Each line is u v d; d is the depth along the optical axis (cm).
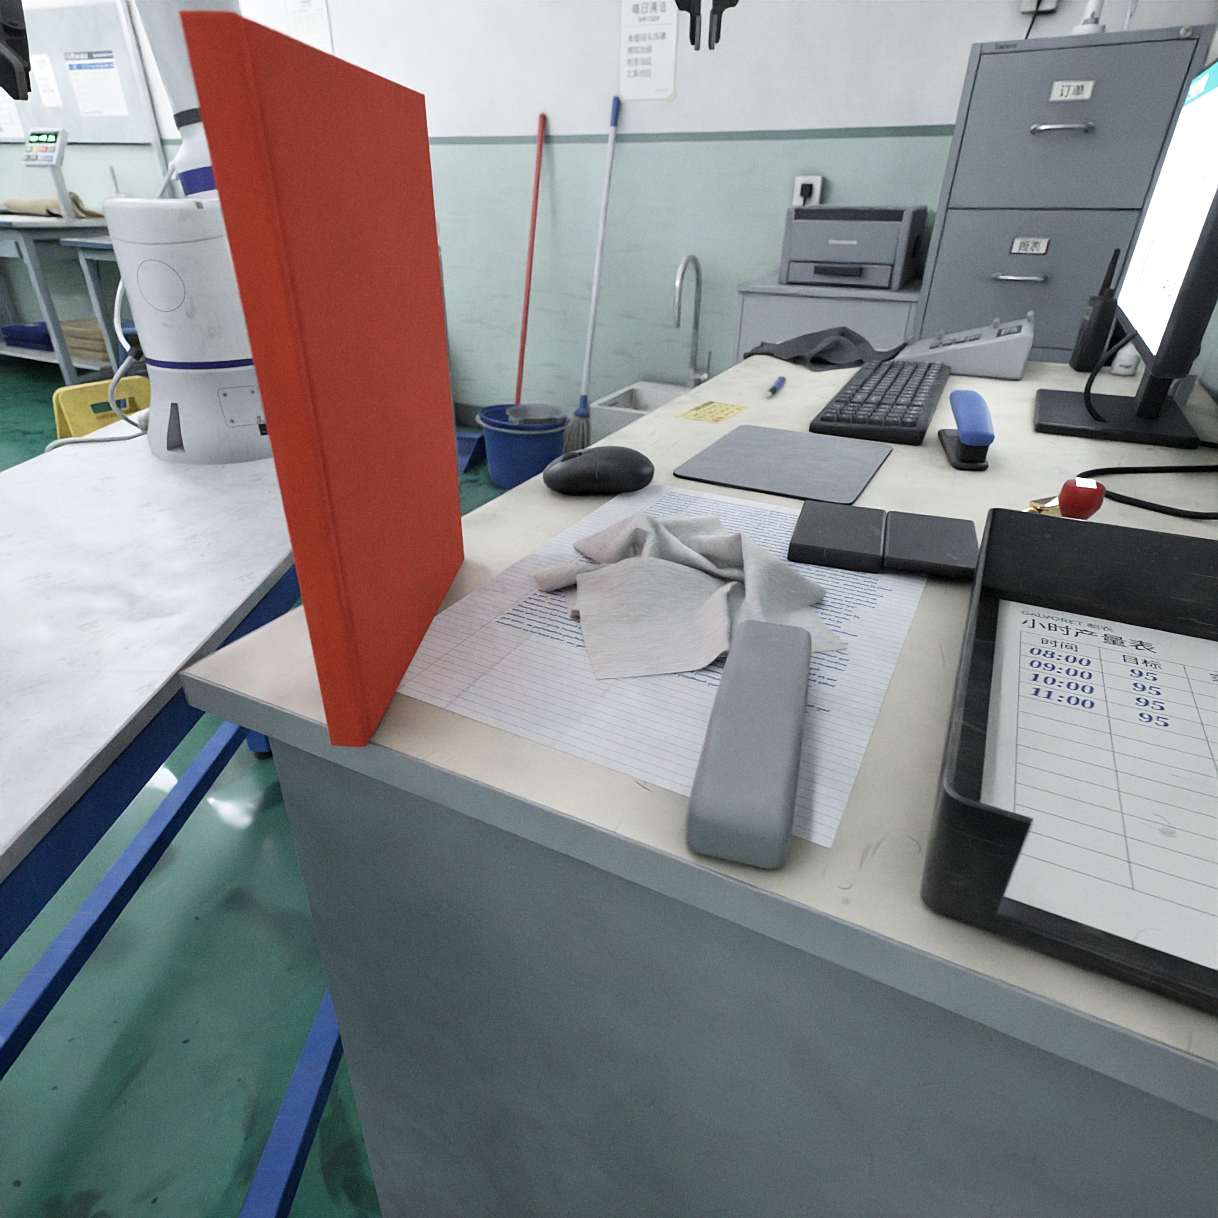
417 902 50.0
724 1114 44.5
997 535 56.2
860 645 50.9
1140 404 97.8
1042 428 96.6
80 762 45.6
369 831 49.0
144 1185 89.3
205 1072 100.3
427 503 50.5
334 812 49.9
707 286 294.9
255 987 110.7
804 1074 39.8
